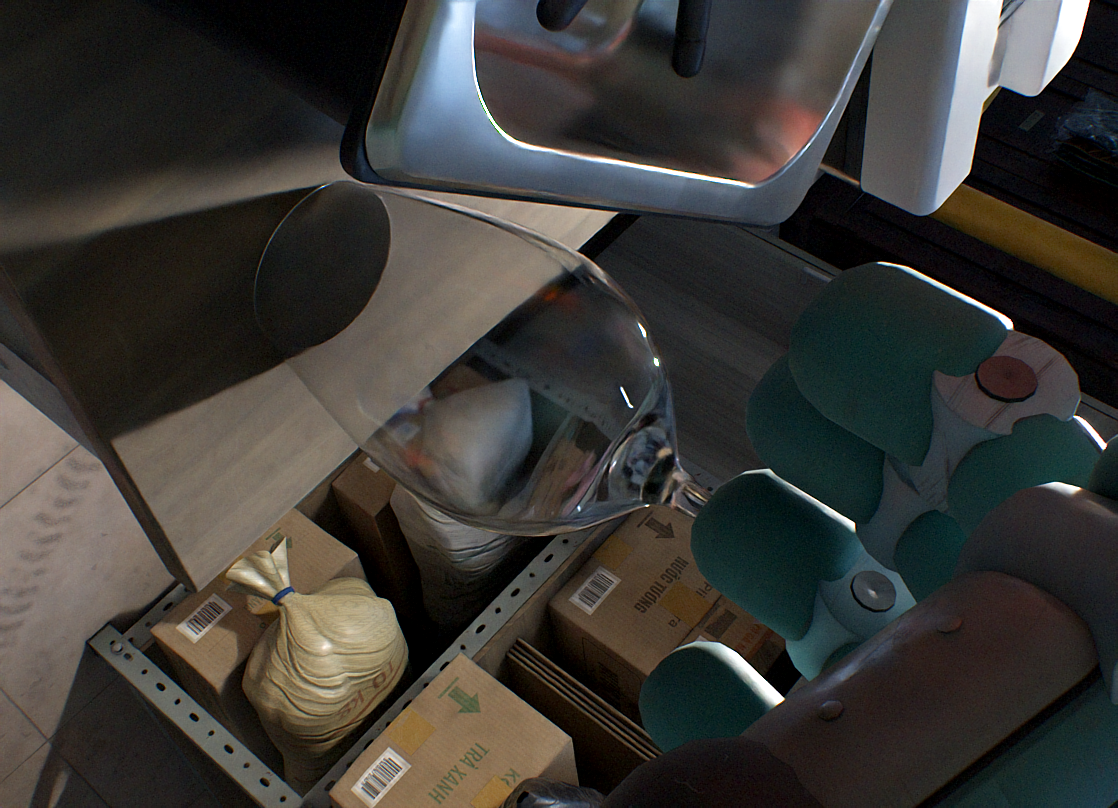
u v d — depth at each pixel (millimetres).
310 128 364
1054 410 149
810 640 193
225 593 1926
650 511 2024
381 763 1708
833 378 161
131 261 337
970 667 102
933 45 376
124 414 363
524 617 1913
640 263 2392
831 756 100
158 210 336
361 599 1862
